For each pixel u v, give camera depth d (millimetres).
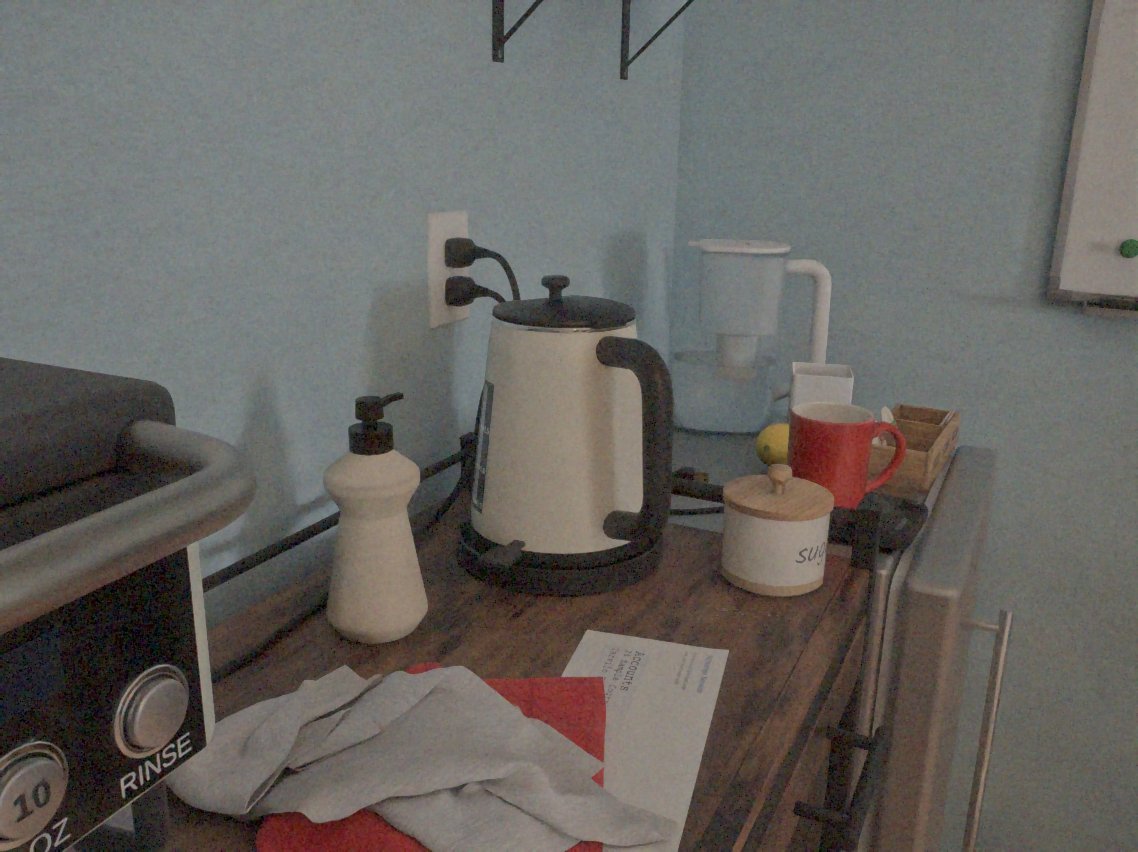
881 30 1366
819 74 1416
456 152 989
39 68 584
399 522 697
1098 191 1285
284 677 662
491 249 1076
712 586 809
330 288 847
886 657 925
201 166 703
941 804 1229
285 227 787
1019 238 1353
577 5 1172
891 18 1356
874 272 1450
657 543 835
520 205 1119
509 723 584
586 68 1217
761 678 673
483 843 474
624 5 1280
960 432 1452
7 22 563
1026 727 1517
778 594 787
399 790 492
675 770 570
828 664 713
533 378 764
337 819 487
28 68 578
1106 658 1439
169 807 534
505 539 798
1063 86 1286
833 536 953
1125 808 1480
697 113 1508
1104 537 1399
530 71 1096
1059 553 1432
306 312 824
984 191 1358
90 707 227
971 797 953
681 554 869
